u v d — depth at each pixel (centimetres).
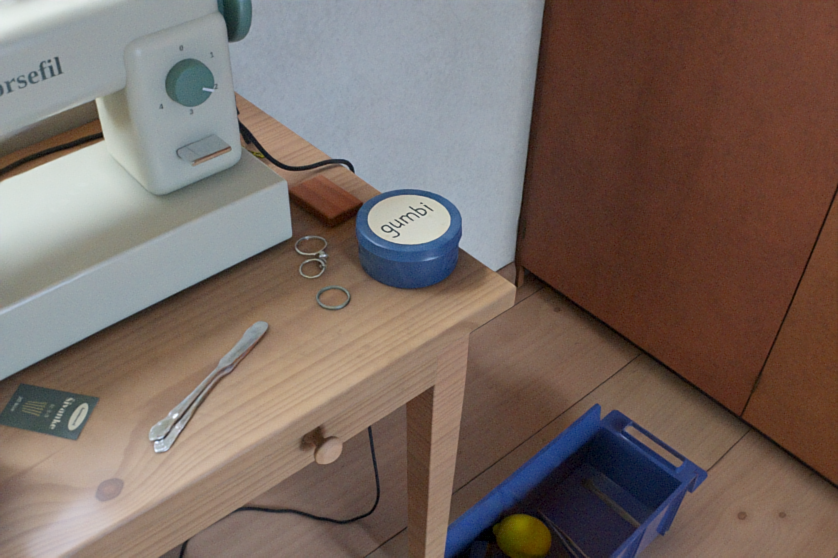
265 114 99.7
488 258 177.5
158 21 64.2
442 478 97.1
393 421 159.4
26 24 57.8
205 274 75.5
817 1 105.3
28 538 55.7
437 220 76.6
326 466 151.1
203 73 67.0
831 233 119.8
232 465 62.3
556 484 147.0
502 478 149.8
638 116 139.5
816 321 128.8
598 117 146.7
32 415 64.1
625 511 143.0
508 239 178.9
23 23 57.8
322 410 66.4
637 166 144.8
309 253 80.0
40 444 62.0
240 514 142.8
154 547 66.0
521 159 166.0
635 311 161.5
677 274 148.6
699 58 124.7
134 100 66.4
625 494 146.8
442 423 89.2
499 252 179.2
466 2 131.7
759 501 145.5
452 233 75.1
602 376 168.8
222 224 73.7
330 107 124.7
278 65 113.9
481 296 75.8
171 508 60.0
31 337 65.8
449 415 89.2
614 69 138.9
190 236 71.9
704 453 154.0
